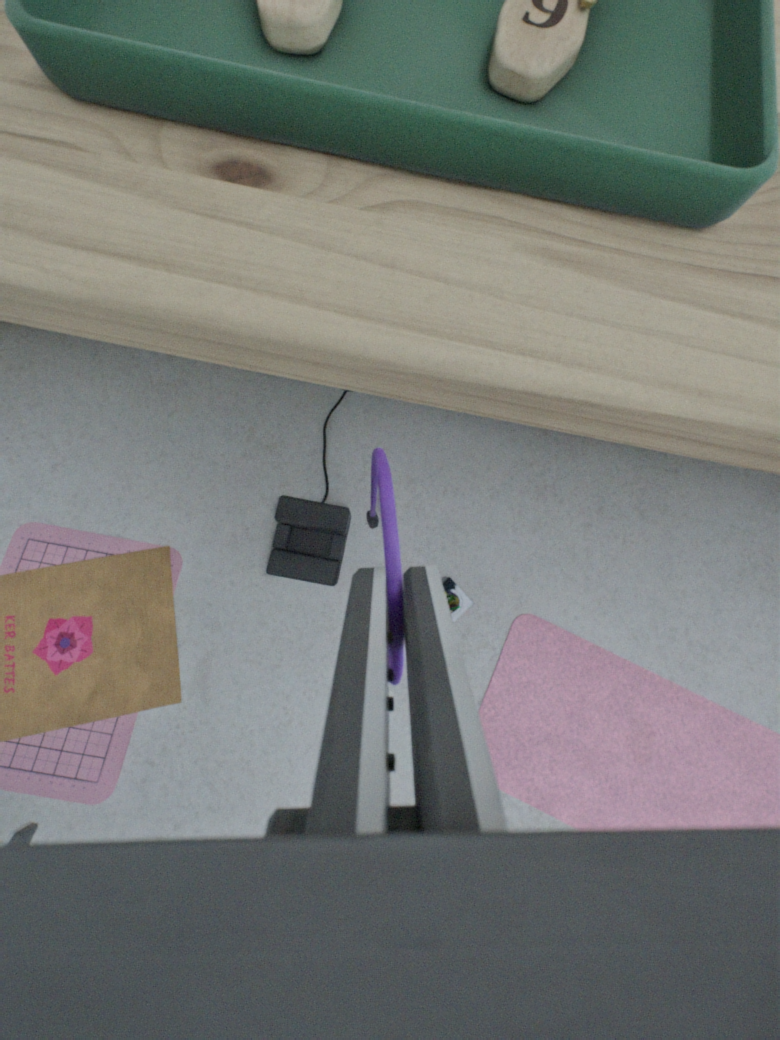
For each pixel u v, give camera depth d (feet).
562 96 0.514
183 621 1.434
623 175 0.441
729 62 0.524
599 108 0.513
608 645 1.502
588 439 1.681
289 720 1.384
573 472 1.645
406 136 0.443
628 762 1.410
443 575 1.523
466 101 0.502
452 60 0.516
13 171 0.456
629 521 1.613
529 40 0.472
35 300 0.466
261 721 1.378
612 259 0.479
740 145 0.476
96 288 0.436
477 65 0.517
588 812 1.369
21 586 1.416
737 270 0.486
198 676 1.398
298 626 1.453
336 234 0.464
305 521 1.373
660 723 1.444
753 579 1.591
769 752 1.445
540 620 1.498
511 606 1.513
